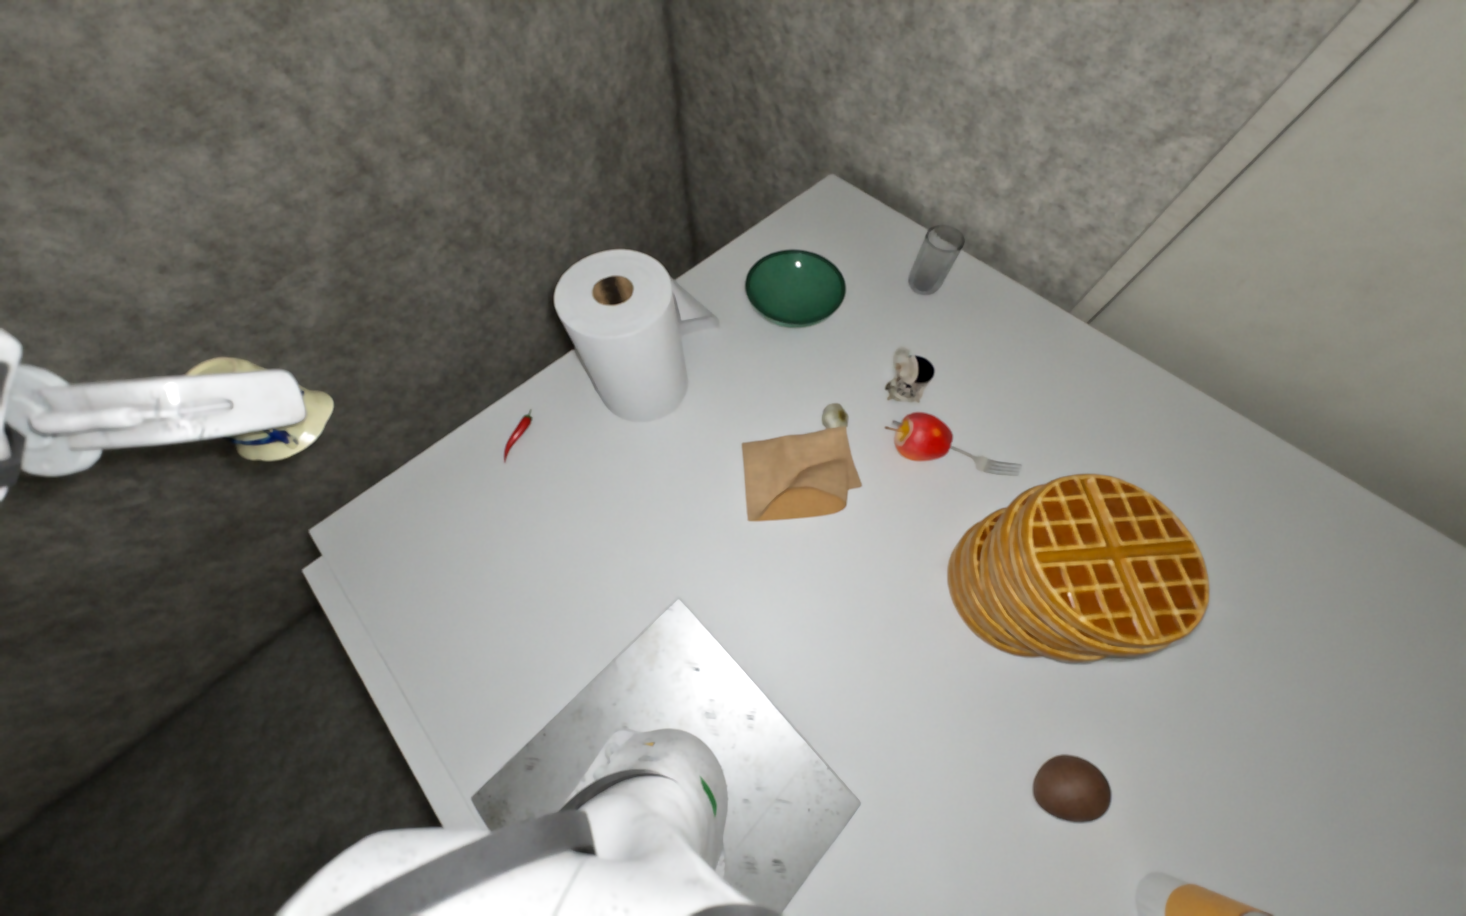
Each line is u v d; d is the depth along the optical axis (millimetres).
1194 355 771
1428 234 525
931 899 465
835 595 595
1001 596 494
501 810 488
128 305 736
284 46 681
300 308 905
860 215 916
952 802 500
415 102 829
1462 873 473
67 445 246
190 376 246
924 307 810
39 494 805
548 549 623
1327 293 613
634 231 1391
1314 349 659
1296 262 615
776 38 899
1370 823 491
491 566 613
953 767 514
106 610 1007
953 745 523
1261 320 680
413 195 920
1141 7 546
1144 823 491
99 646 1046
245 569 1185
